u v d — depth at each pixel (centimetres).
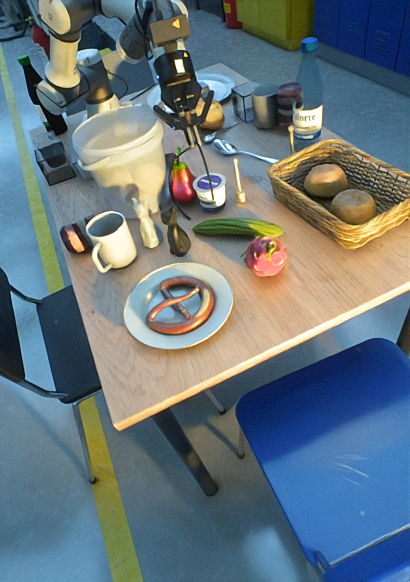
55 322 114.6
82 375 101.0
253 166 98.6
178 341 65.6
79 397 97.7
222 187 84.6
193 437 131.3
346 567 50.7
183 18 65.7
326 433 81.5
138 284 75.7
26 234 223.7
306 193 87.3
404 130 228.0
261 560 106.1
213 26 413.2
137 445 132.7
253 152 102.9
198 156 106.2
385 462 76.0
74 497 125.0
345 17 269.6
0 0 518.4
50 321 115.2
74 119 136.1
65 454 134.8
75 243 83.7
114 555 112.6
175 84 76.1
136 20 76.3
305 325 65.5
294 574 103.0
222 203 87.5
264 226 78.6
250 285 73.2
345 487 74.4
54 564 113.8
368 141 226.8
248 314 69.0
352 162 85.4
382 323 147.4
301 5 311.7
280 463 79.2
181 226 87.9
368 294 67.4
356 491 73.7
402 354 90.0
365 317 150.3
